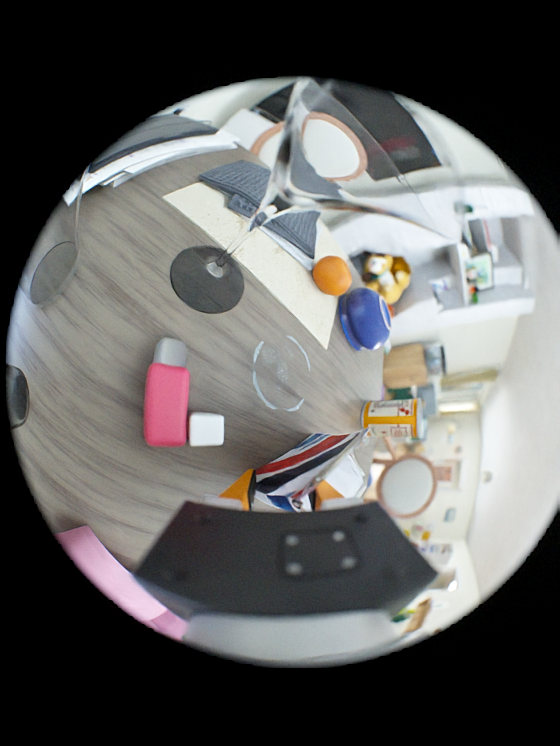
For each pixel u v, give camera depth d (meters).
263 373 0.173
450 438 3.851
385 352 1.905
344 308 0.303
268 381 0.177
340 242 1.195
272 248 0.196
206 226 0.129
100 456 0.059
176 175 0.089
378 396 0.413
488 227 0.702
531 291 0.551
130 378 0.087
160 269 0.103
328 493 0.095
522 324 0.946
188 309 0.123
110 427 0.071
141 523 0.065
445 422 4.184
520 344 1.091
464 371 2.400
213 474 0.122
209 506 0.058
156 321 0.103
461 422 3.803
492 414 2.394
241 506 0.076
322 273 0.227
